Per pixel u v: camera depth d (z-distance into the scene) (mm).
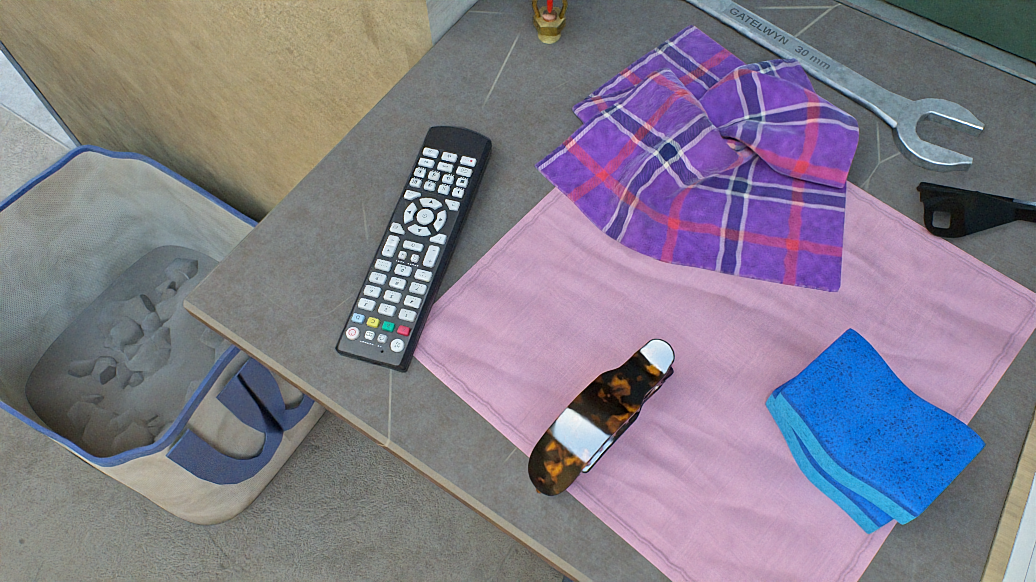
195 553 1462
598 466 536
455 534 1473
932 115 661
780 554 510
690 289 596
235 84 1040
